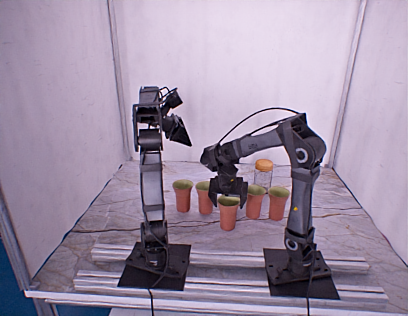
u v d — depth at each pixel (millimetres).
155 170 802
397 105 1043
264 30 1379
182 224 1138
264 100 1520
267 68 1453
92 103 1243
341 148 1515
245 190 1015
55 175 988
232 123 1579
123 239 1049
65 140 1039
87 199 1222
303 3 1324
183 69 1479
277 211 1138
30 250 866
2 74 736
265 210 1235
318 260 886
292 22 1361
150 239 822
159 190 822
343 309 793
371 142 1205
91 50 1211
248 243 1040
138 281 815
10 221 748
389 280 889
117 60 1453
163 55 1458
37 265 903
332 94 1488
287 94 1499
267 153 1635
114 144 1510
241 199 1019
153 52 1451
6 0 744
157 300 818
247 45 1416
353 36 1358
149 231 814
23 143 821
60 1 978
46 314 887
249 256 931
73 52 1071
